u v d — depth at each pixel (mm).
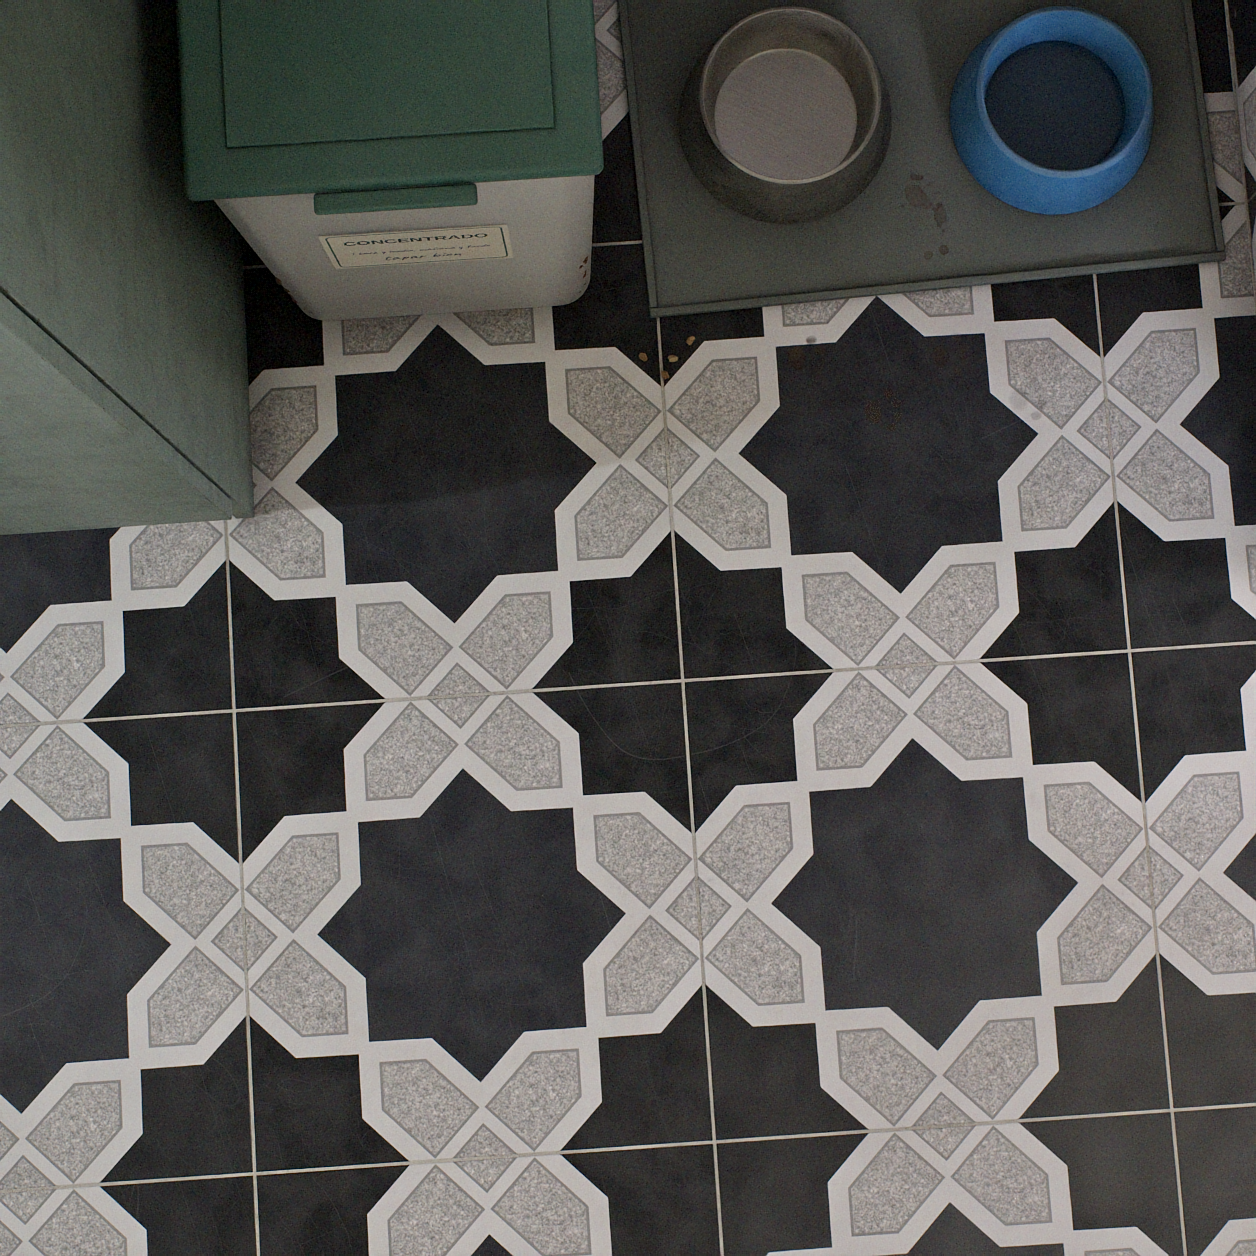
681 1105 1828
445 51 1499
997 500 1889
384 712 1865
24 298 1174
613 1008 1837
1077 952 1844
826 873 1851
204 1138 1823
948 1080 1831
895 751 1863
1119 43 1879
